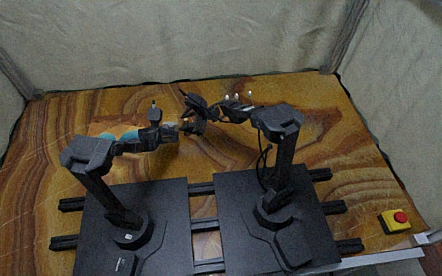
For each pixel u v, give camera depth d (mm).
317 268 872
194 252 893
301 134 1190
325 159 1114
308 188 985
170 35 1171
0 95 1123
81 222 901
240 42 1259
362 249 869
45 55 1164
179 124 1216
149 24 1116
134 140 760
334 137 1182
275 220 830
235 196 963
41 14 1019
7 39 1085
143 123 1217
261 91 1348
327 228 899
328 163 1103
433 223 929
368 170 1086
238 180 1001
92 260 832
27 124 1207
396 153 1074
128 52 1206
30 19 1031
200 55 1274
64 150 536
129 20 1095
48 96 1311
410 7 925
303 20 1193
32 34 1082
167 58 1258
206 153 1126
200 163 1097
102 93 1328
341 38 1275
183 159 1107
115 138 1166
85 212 922
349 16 1186
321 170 1037
